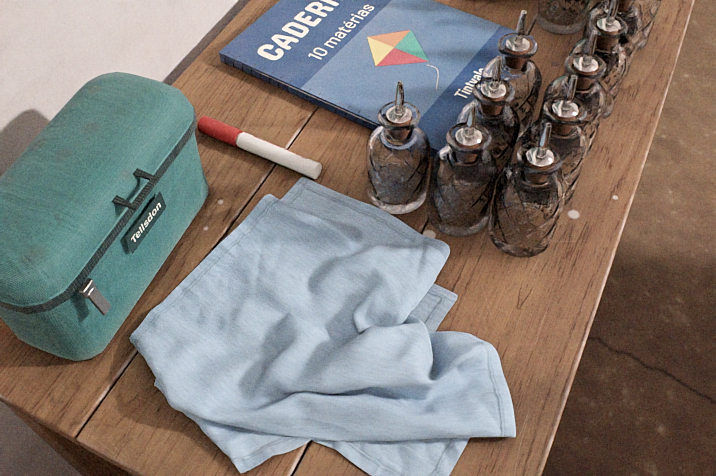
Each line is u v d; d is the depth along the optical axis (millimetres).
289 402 509
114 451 514
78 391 543
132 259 555
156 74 766
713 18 1927
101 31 665
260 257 612
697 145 1643
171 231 601
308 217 618
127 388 543
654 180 1584
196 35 808
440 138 674
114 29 681
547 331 561
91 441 519
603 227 621
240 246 619
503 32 765
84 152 516
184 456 510
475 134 553
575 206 636
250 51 760
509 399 518
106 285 531
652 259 1457
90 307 521
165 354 541
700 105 1723
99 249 498
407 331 527
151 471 504
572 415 1263
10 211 484
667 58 752
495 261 603
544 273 594
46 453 816
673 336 1350
